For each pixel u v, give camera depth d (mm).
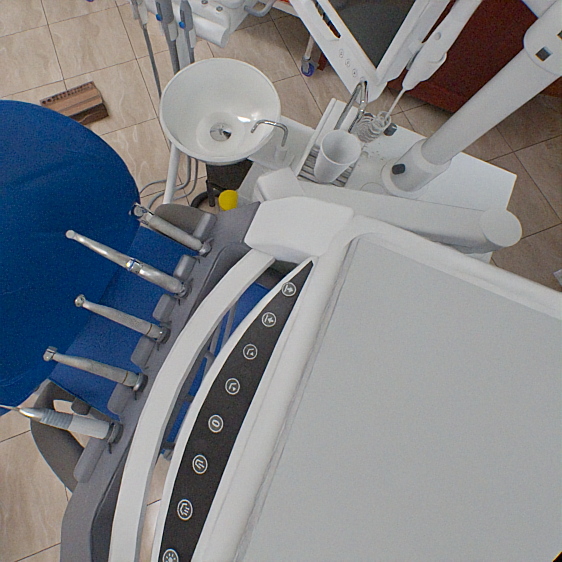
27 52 1657
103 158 611
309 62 1541
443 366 268
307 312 276
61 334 676
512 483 246
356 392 262
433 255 291
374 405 260
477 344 273
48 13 1727
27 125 502
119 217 694
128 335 829
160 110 613
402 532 237
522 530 237
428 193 584
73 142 559
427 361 269
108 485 344
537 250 1389
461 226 482
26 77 1615
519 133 1545
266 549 234
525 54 325
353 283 286
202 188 1457
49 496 1135
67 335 693
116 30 1700
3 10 1731
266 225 342
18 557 1087
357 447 251
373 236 296
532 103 1592
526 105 1588
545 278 1356
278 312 286
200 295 401
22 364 613
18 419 1199
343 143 546
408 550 234
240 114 711
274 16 1732
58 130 536
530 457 251
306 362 269
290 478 246
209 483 250
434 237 498
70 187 579
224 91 702
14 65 1634
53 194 560
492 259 1378
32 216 546
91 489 371
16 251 544
